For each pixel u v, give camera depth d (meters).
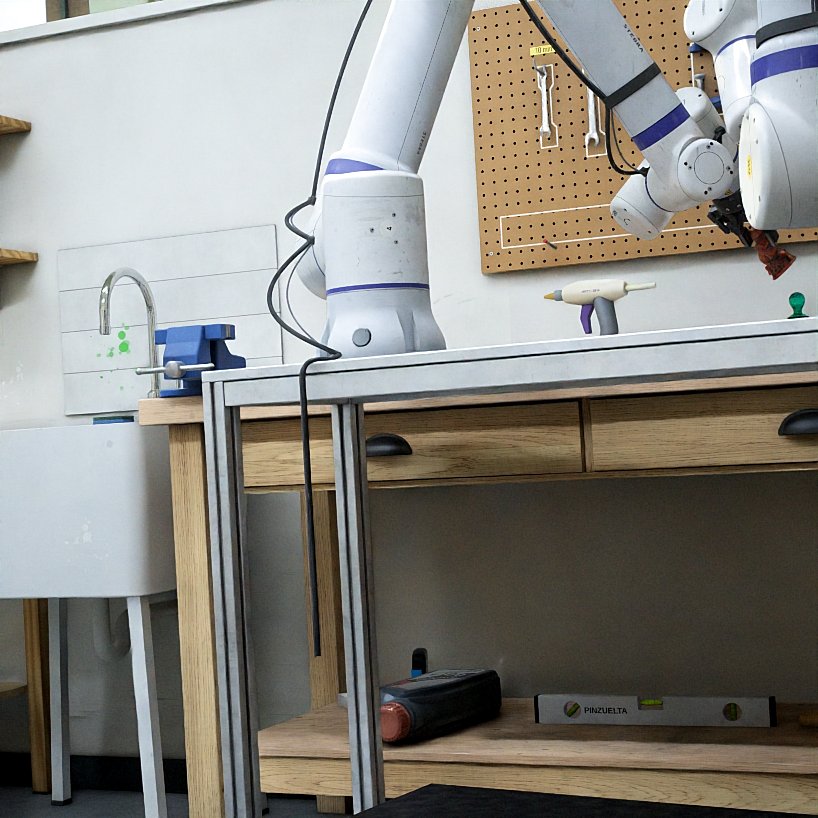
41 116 3.875
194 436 2.972
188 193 3.708
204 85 3.689
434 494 3.460
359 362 2.228
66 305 3.839
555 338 3.346
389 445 2.797
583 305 3.125
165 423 2.946
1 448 3.198
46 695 3.805
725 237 3.176
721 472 2.596
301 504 3.457
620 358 2.015
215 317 3.671
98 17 3.782
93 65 3.813
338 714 3.238
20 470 3.183
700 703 2.899
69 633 3.851
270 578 3.626
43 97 3.873
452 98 3.437
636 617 3.279
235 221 3.657
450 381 2.151
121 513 3.093
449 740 2.896
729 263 3.196
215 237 3.670
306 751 2.897
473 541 3.424
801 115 1.900
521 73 3.349
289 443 2.903
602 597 3.308
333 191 2.381
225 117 3.666
